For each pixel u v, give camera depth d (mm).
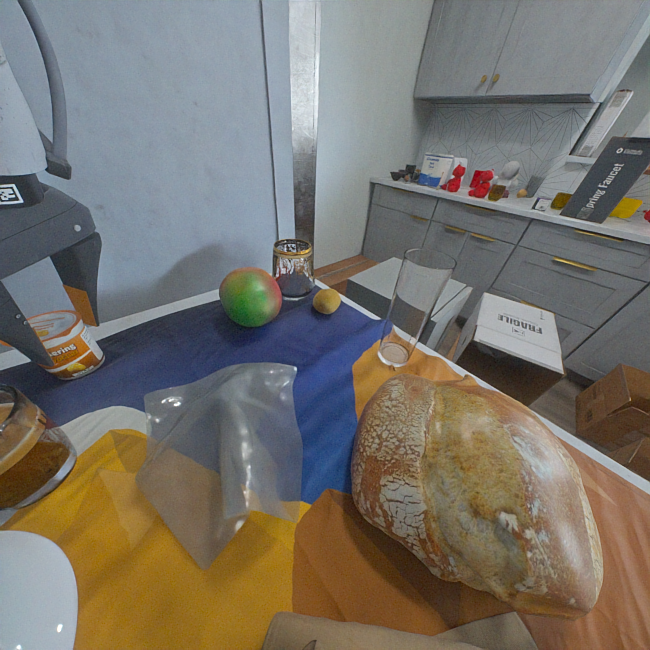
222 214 414
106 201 311
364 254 2392
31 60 227
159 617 160
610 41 1134
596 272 1267
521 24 1302
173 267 407
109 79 262
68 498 203
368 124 1688
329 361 336
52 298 326
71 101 254
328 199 1805
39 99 241
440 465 165
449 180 1674
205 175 368
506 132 1731
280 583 175
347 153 1700
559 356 1042
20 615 115
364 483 189
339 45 1299
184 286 437
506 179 1670
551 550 137
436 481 163
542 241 1378
